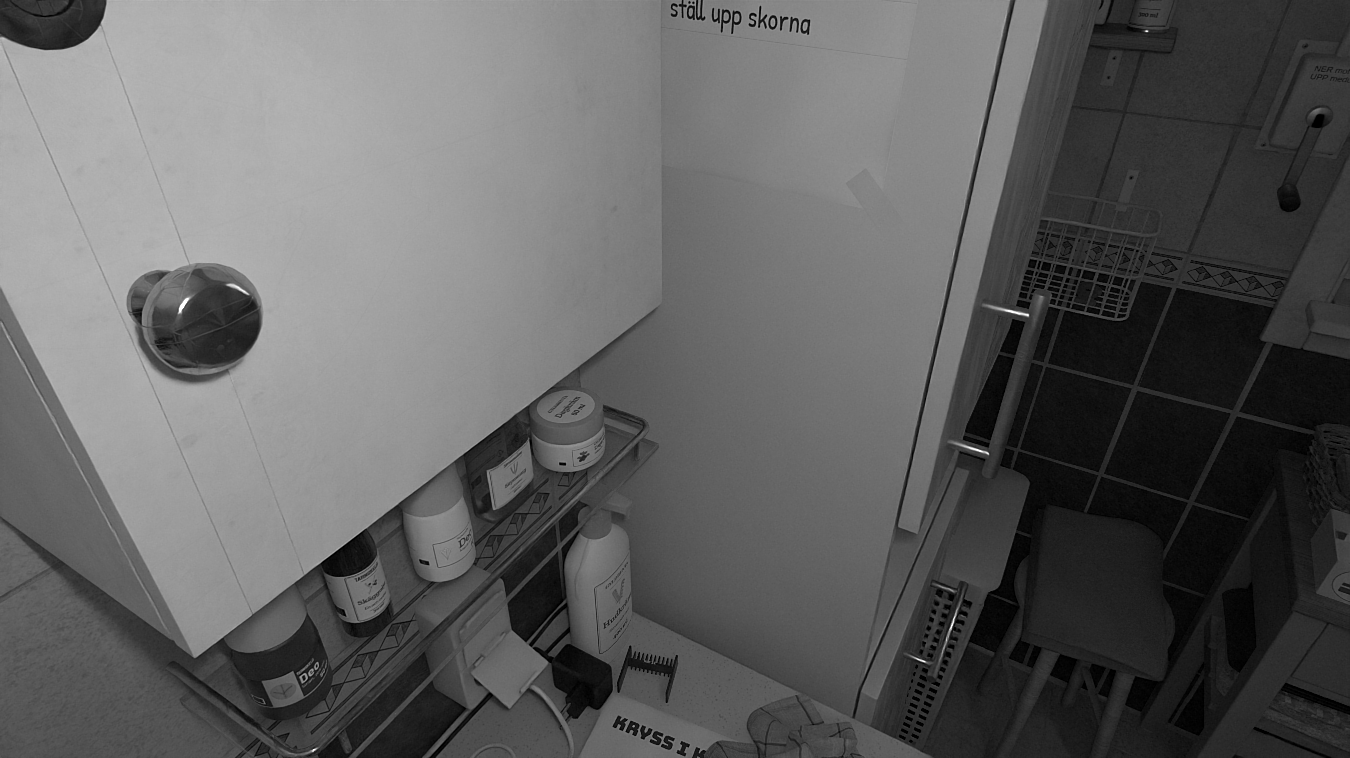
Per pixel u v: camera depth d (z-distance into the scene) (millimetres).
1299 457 1273
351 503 334
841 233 549
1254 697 1147
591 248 439
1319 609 1016
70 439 236
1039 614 1316
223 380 266
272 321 276
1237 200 1166
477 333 374
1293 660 1090
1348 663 1056
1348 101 1010
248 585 299
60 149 206
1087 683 1580
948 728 1669
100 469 238
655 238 500
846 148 517
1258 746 1214
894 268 541
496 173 354
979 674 1784
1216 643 1381
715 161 572
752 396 663
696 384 689
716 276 622
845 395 613
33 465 274
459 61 317
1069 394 1440
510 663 678
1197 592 1496
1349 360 1189
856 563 693
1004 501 1404
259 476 289
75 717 418
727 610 820
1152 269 1269
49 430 243
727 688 776
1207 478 1383
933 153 491
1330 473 1116
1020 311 554
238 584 295
